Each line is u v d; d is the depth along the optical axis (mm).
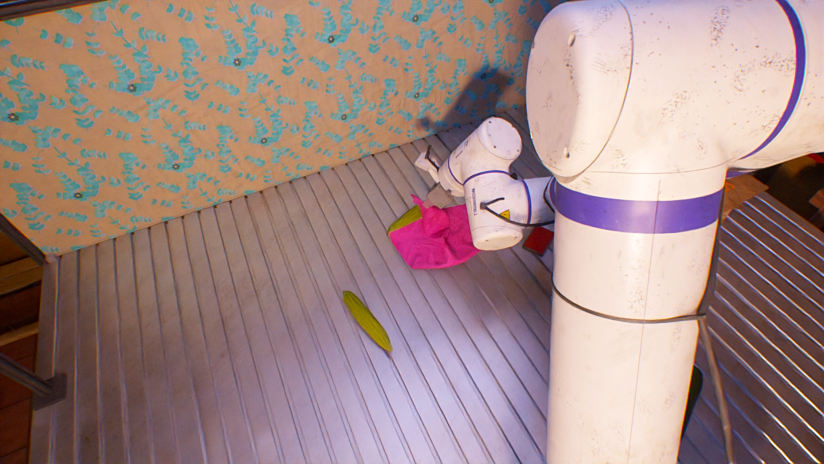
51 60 905
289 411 933
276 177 1349
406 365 991
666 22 306
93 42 915
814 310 1055
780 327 1029
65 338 1052
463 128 1526
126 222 1232
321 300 1117
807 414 906
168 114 1081
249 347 1028
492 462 873
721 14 310
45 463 879
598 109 306
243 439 899
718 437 882
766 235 1201
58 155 1036
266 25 1039
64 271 1177
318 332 1048
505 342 1021
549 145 373
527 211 892
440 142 1482
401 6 1150
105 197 1156
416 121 1437
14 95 919
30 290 1847
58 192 1094
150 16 928
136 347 1034
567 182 375
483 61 1389
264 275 1155
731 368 970
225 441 906
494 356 1000
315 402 956
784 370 965
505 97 1537
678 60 301
